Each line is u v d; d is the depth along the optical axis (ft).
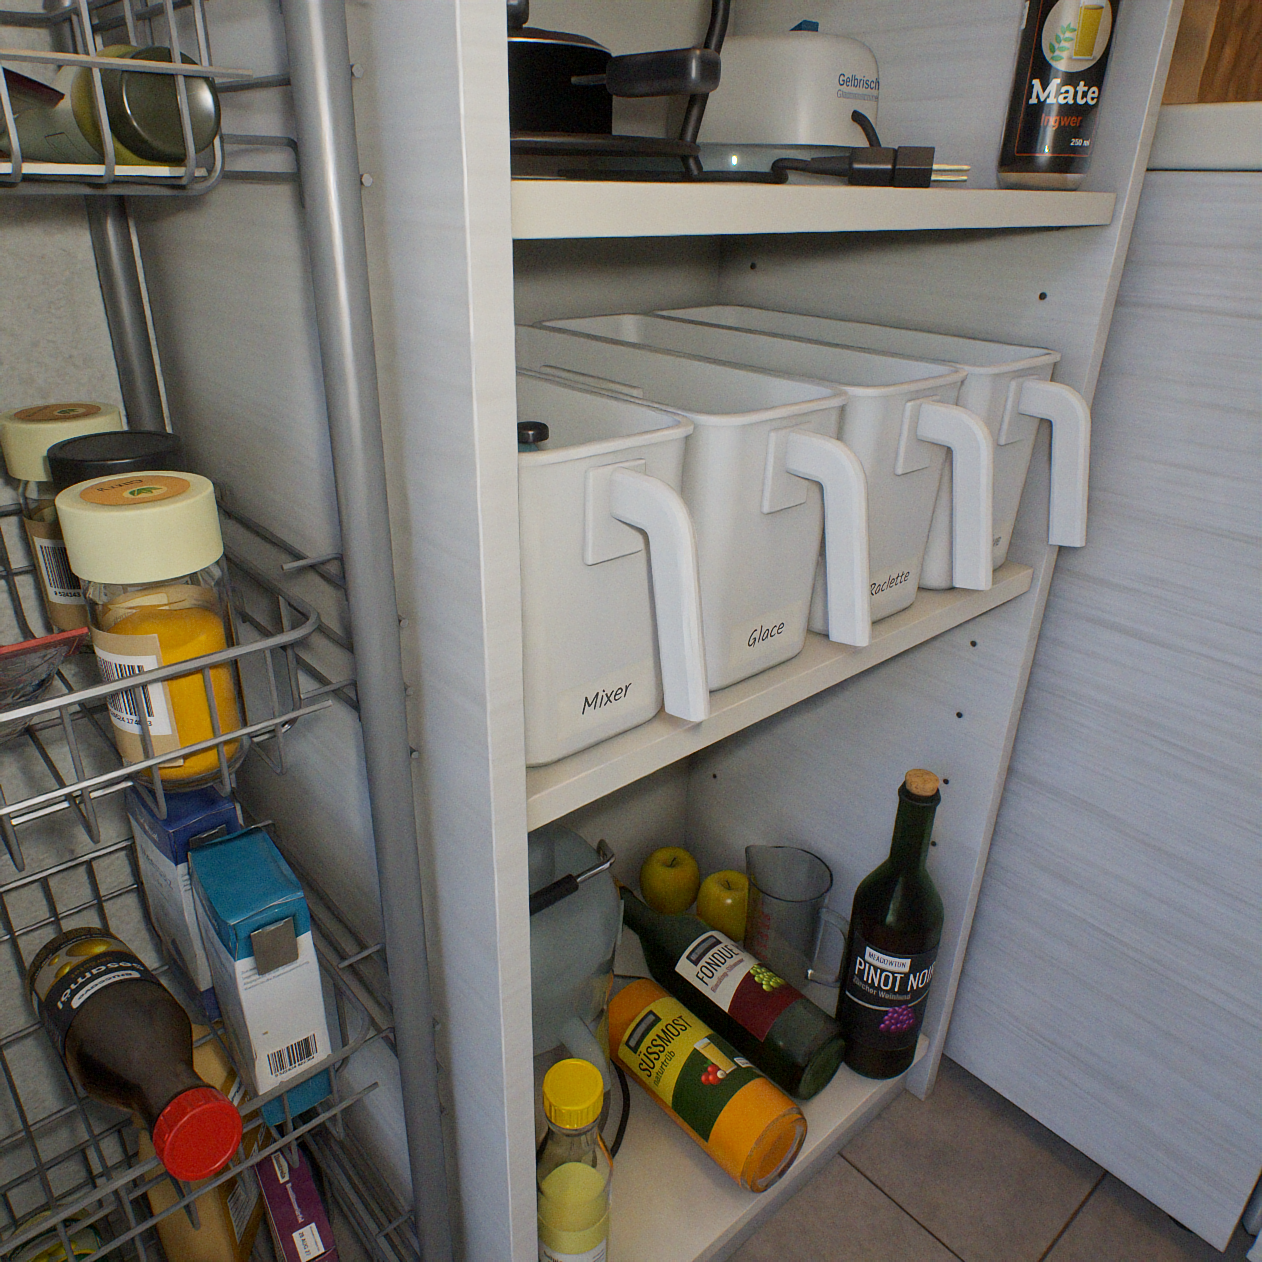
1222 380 1.977
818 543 1.701
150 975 1.691
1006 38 1.998
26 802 1.095
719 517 1.505
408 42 0.982
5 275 1.693
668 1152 2.562
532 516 1.248
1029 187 1.877
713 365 1.829
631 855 3.422
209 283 1.568
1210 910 2.293
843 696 2.820
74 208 1.726
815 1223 2.663
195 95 1.003
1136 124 1.862
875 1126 2.942
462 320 1.043
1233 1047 2.341
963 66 2.079
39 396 1.789
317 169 1.017
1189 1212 2.554
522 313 2.361
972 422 1.671
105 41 1.630
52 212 1.707
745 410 1.796
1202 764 2.215
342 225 1.044
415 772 1.469
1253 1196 2.438
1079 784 2.462
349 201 1.040
